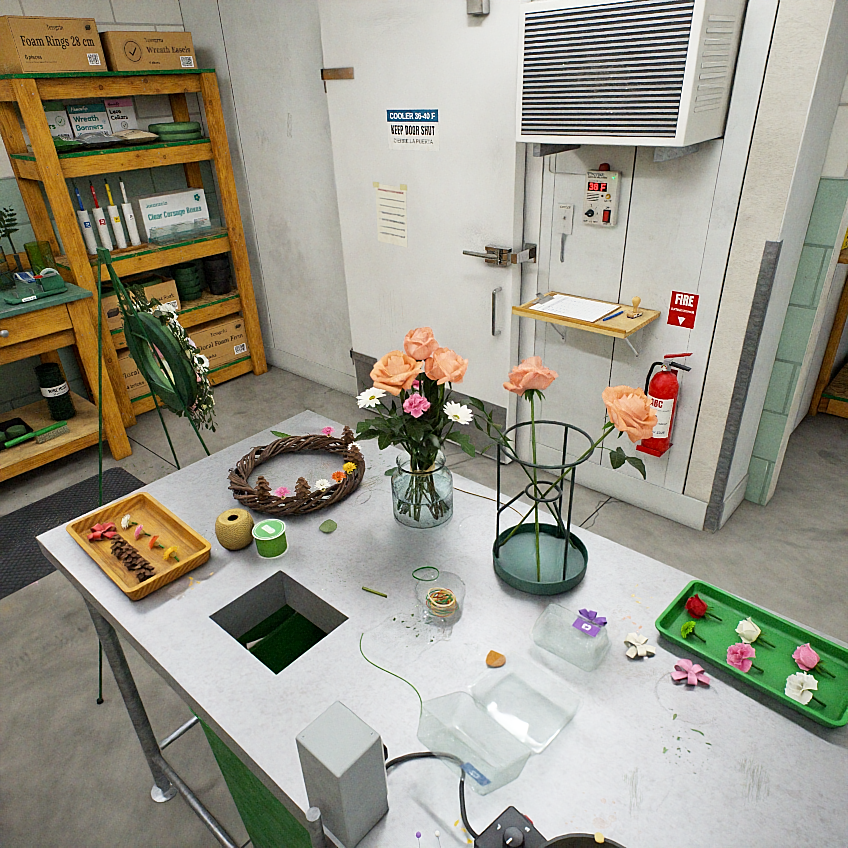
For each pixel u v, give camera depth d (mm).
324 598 1184
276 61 3332
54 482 3276
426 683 1009
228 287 4109
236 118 3729
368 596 1183
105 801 1803
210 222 4195
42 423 3419
